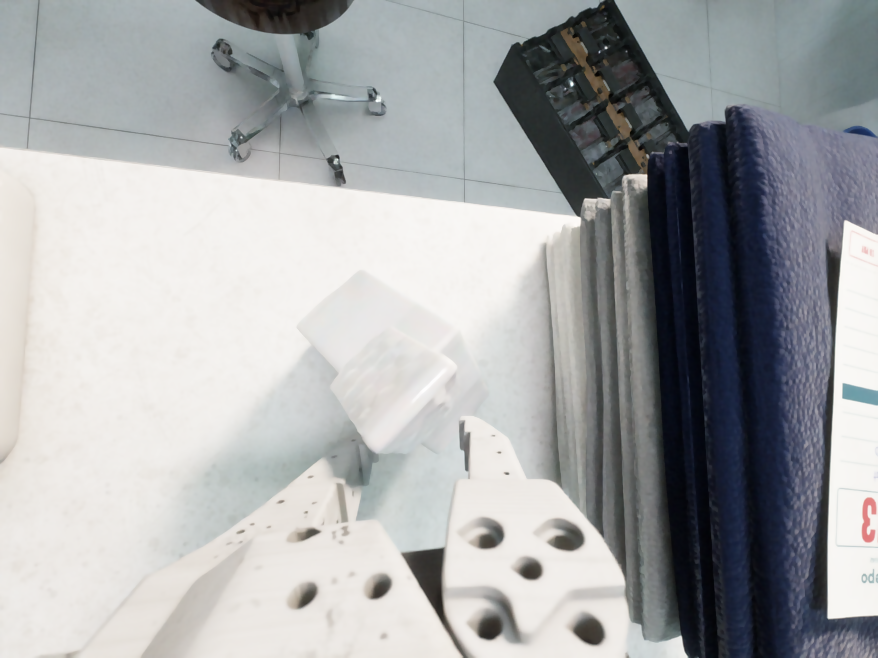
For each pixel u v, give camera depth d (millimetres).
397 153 1143
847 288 132
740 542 130
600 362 205
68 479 179
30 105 889
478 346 244
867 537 127
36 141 887
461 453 236
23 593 172
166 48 980
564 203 1307
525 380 253
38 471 176
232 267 206
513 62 1140
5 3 888
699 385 148
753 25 1658
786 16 1659
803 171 133
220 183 207
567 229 235
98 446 183
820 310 129
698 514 145
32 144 885
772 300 123
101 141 925
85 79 924
